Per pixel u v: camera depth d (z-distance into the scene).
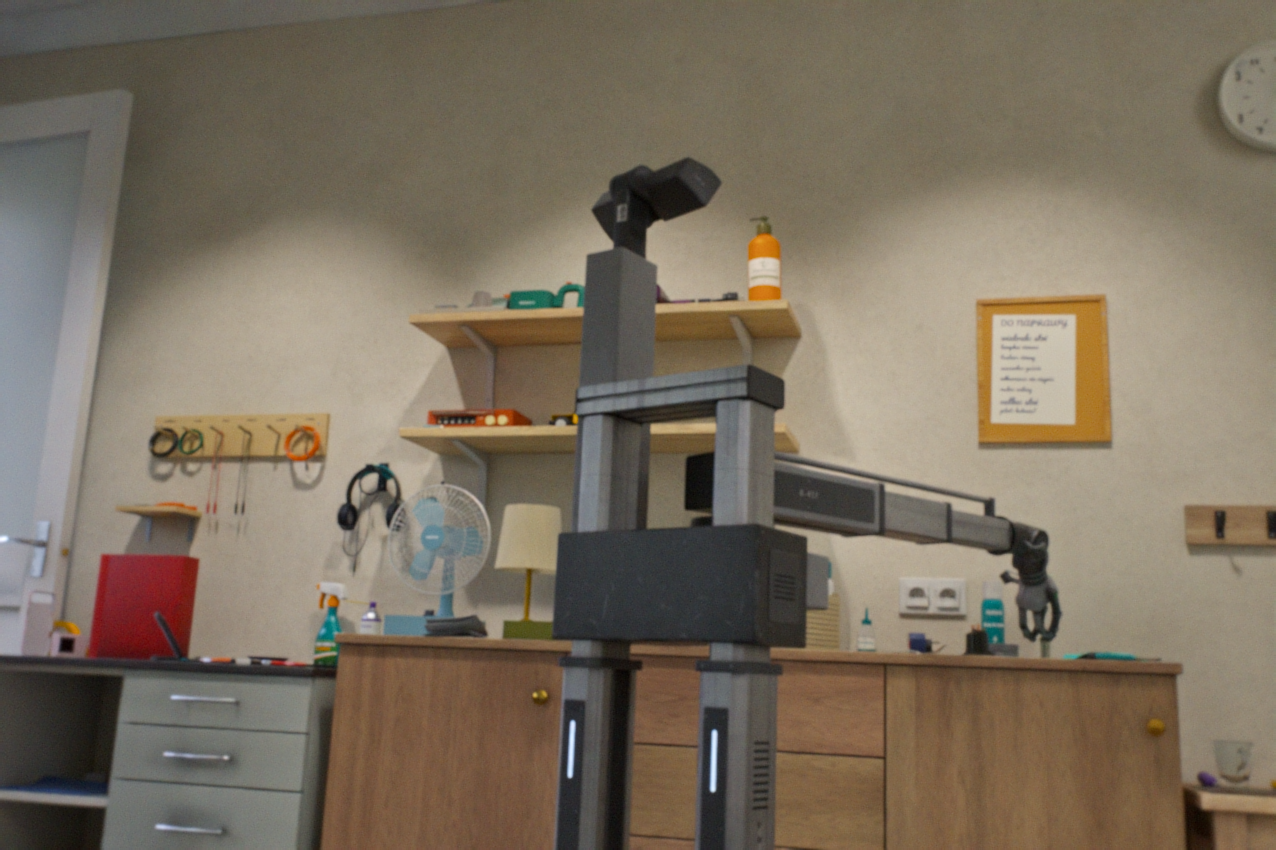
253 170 3.740
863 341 3.128
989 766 2.428
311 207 3.656
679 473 3.182
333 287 3.576
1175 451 2.876
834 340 3.149
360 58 3.725
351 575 3.365
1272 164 2.957
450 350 3.432
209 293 3.686
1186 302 2.941
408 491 3.374
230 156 3.774
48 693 3.264
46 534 3.394
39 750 3.230
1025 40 3.186
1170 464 2.873
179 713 2.919
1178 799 2.328
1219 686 2.747
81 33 4.002
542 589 3.212
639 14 3.503
